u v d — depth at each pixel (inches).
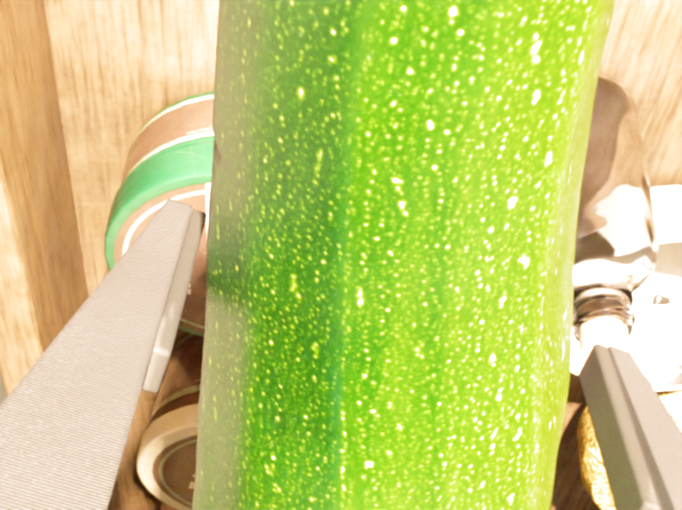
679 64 15.72
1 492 3.61
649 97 16.20
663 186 17.39
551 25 3.89
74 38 15.84
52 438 3.91
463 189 4.24
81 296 19.56
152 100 16.68
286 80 4.13
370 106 4.00
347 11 3.82
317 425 5.05
